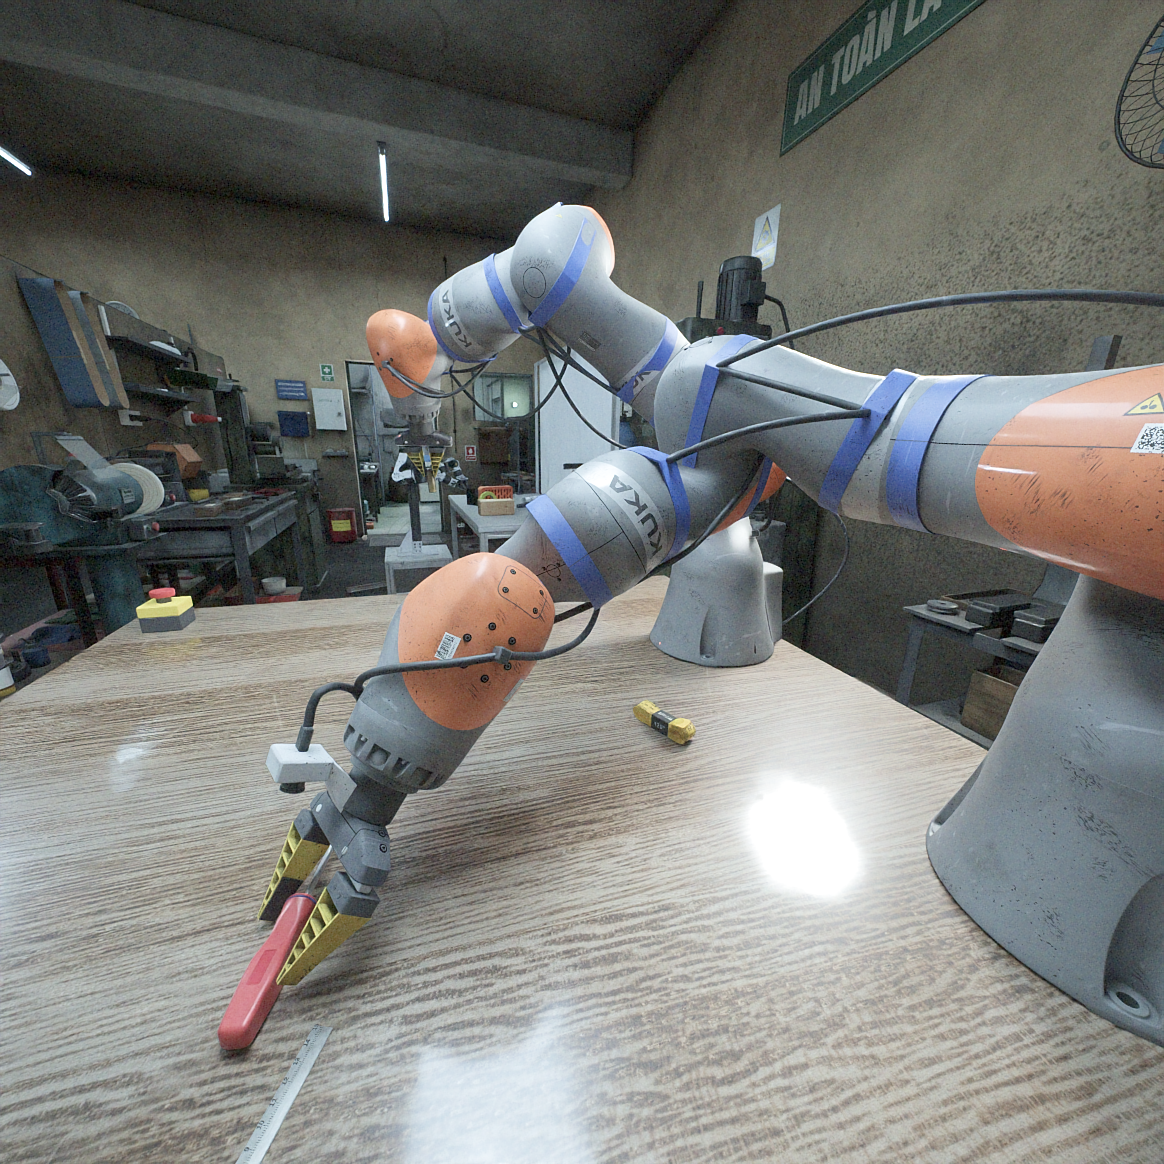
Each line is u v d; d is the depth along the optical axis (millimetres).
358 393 9232
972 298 369
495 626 398
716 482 571
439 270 5787
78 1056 321
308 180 4651
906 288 1927
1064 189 1471
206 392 3648
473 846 485
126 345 2456
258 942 392
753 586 893
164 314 5093
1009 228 1602
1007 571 1678
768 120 2533
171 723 689
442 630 388
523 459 6303
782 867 467
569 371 3349
